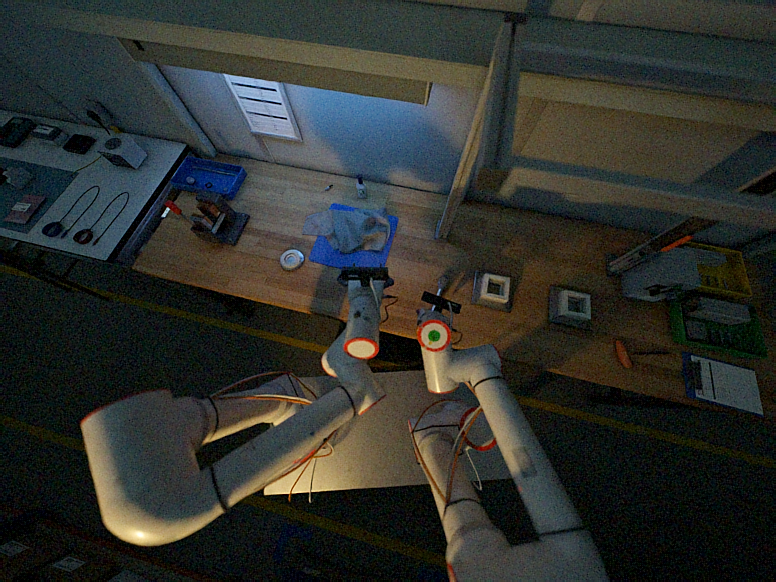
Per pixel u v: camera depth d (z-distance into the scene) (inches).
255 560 56.46
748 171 32.24
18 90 49.82
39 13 26.60
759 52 22.00
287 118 40.71
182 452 16.89
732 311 36.40
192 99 42.20
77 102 48.98
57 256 83.74
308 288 41.30
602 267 42.01
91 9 25.58
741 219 13.65
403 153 41.94
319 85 28.00
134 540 14.41
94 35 36.40
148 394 17.43
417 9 24.92
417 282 41.45
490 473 35.31
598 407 66.35
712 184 34.72
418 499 59.97
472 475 35.25
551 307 39.24
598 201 41.38
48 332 74.91
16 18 36.86
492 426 21.80
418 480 35.12
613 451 62.90
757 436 63.67
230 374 70.23
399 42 23.08
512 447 19.81
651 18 22.93
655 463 61.93
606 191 14.05
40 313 76.98
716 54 21.97
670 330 38.29
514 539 57.22
